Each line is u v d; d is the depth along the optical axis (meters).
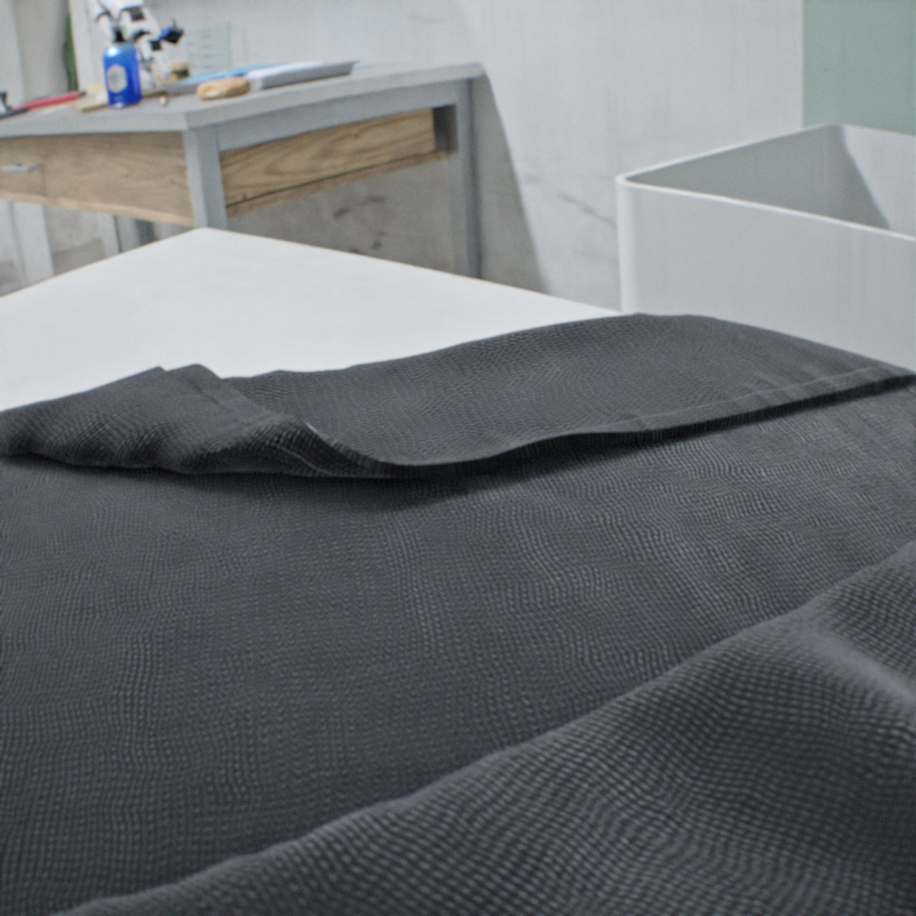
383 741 0.188
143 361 0.406
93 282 0.537
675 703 0.173
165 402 0.311
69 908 0.148
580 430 0.298
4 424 0.313
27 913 0.146
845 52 1.165
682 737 0.168
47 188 1.720
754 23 1.247
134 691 0.204
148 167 1.403
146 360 0.407
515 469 0.288
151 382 0.328
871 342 0.636
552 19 1.494
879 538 0.240
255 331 0.429
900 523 0.246
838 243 0.620
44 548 0.262
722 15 1.277
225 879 0.137
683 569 0.236
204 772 0.181
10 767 0.181
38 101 2.018
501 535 0.256
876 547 0.237
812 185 1.093
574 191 1.633
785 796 0.153
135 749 0.187
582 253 1.681
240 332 0.430
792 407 0.312
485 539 0.255
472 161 1.741
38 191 1.759
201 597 0.237
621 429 0.297
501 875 0.136
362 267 0.511
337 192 2.079
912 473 0.270
